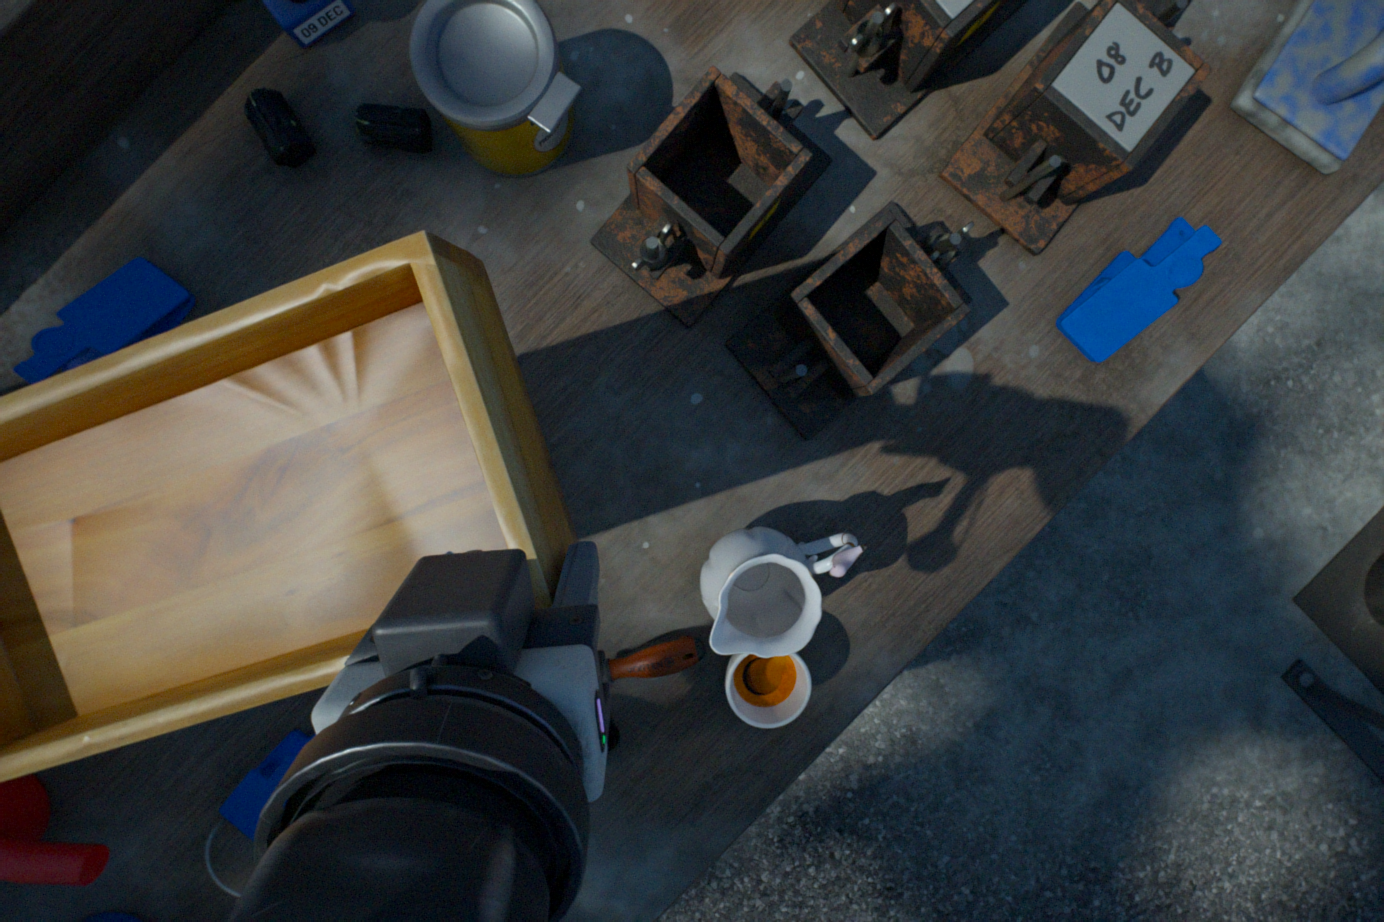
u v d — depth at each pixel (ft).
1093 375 1.649
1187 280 1.519
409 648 0.506
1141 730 4.643
